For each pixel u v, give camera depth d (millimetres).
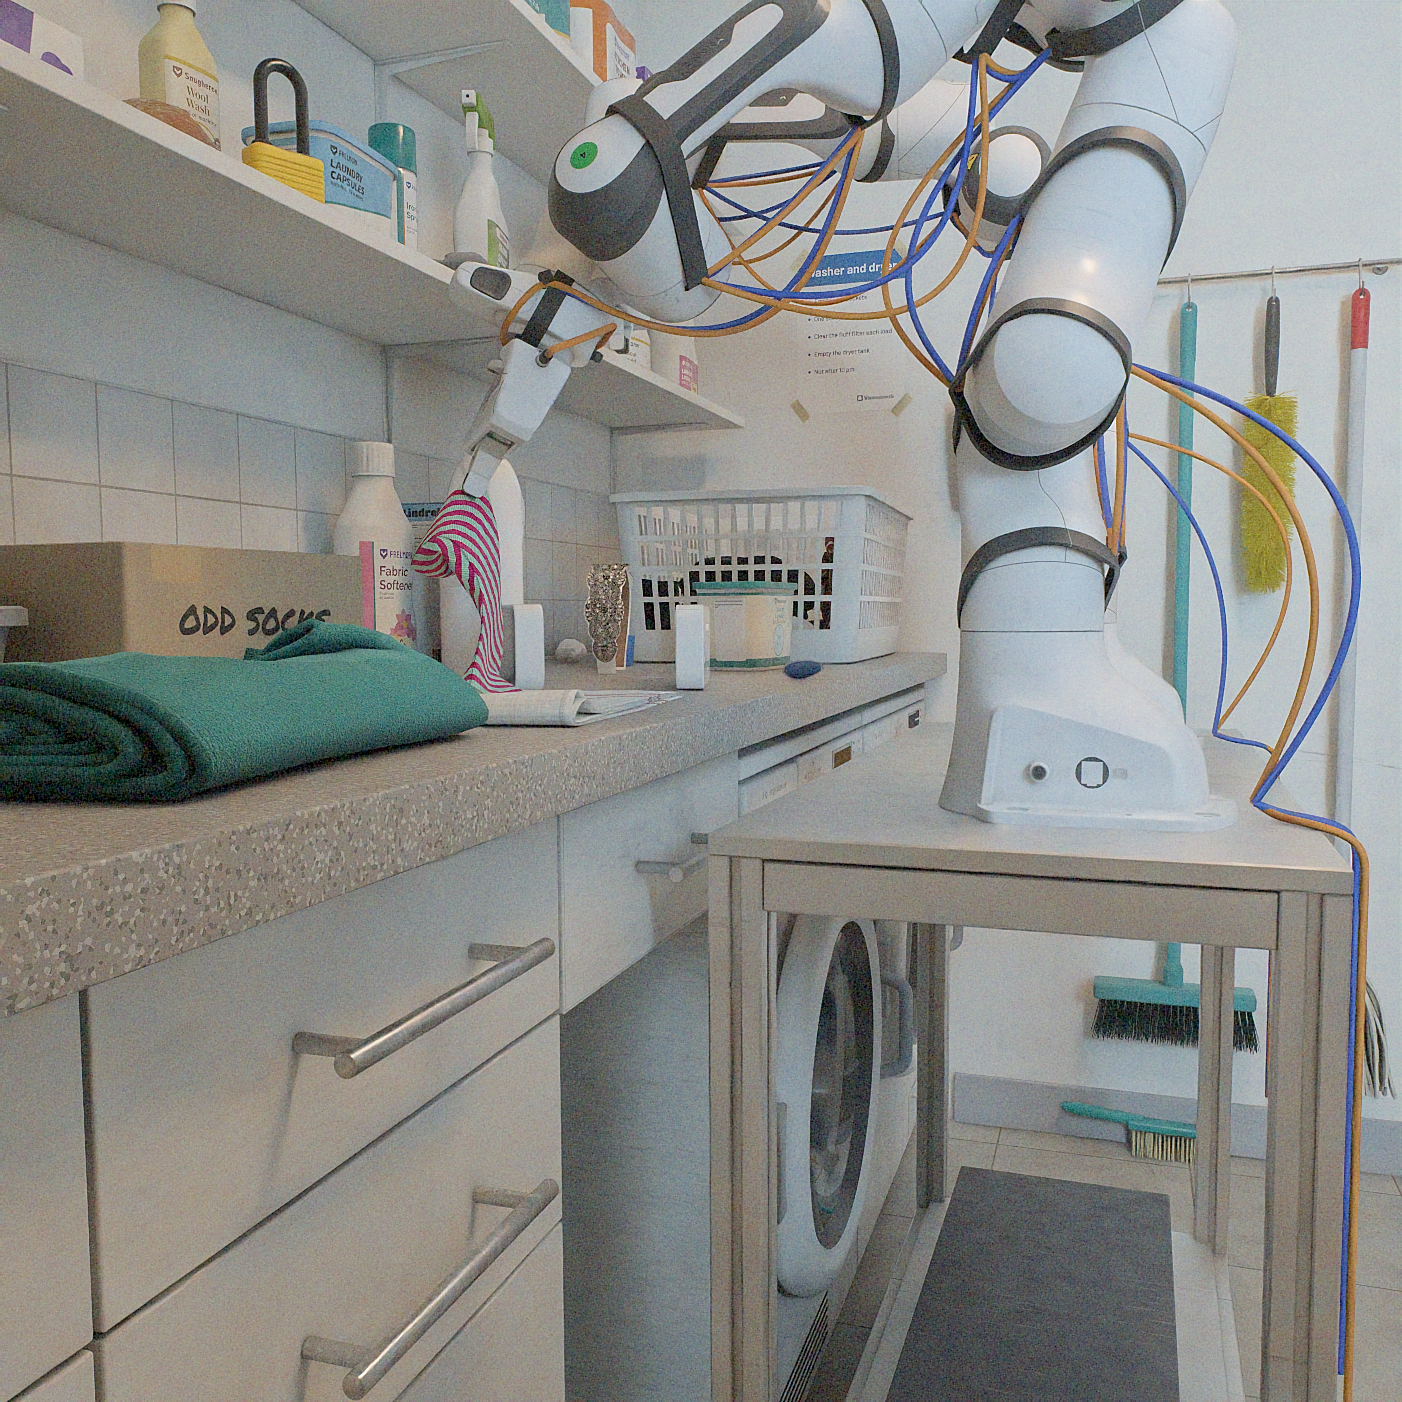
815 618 1852
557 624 2162
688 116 922
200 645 938
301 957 568
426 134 1745
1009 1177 1633
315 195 1175
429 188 1755
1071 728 924
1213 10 908
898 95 991
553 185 945
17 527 1102
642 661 1943
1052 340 852
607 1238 1280
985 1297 1348
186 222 1127
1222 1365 1394
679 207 952
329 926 587
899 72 967
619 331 1564
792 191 2412
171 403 1277
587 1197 1284
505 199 1970
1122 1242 1464
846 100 979
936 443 2360
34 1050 428
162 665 591
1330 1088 767
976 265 2314
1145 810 911
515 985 771
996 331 881
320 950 581
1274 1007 787
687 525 2289
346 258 1243
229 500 1362
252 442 1397
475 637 1434
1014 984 2388
